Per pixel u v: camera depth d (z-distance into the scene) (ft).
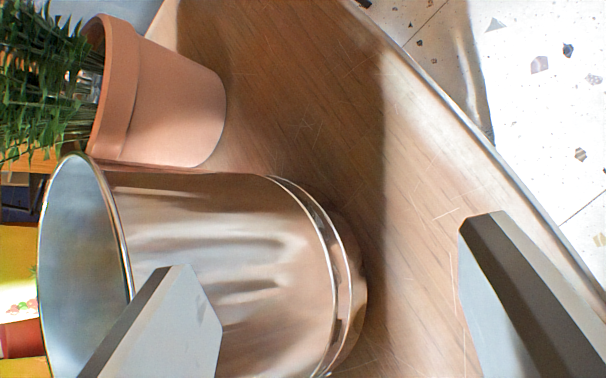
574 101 2.297
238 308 0.344
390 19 3.281
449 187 0.487
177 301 0.216
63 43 0.557
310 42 0.652
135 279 0.277
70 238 0.509
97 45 0.725
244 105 0.757
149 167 0.393
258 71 0.735
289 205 0.475
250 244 0.383
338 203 0.601
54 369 0.447
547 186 2.419
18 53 0.502
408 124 0.528
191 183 0.397
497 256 0.169
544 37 2.423
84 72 0.701
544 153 2.438
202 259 0.332
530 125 2.505
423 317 0.500
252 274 0.368
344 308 0.471
